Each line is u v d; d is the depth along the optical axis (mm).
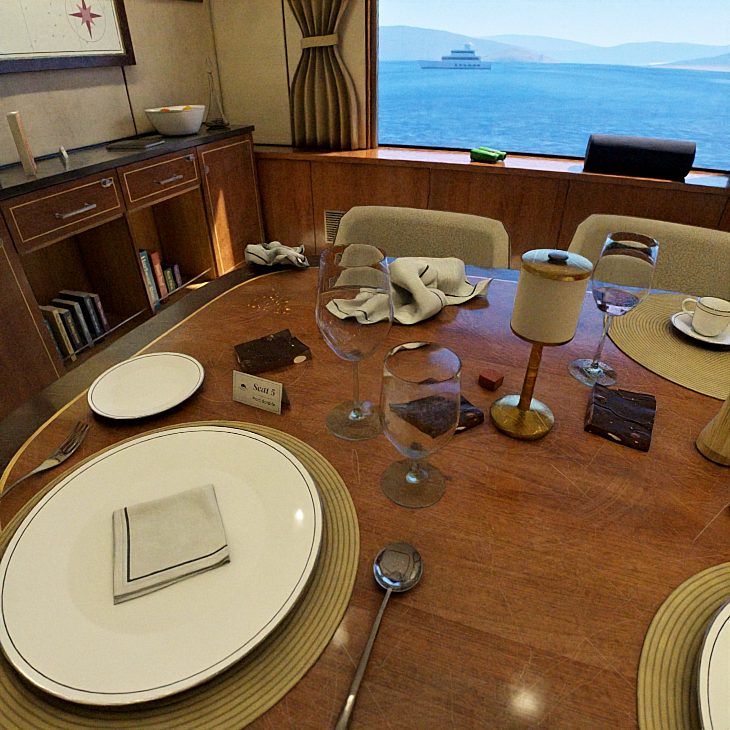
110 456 534
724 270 1081
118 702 321
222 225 2471
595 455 560
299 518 466
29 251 1538
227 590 411
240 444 554
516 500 505
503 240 1117
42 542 441
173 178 2015
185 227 2426
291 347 748
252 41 2533
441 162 2329
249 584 414
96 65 1923
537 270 474
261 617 380
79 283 2117
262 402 637
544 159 2405
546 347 767
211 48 2591
